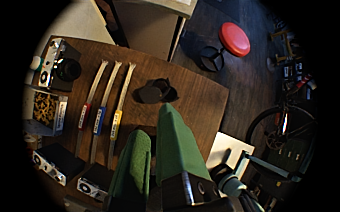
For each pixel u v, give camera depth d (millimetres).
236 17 1241
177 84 216
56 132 150
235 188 305
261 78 1350
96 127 175
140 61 200
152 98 190
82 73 177
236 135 1264
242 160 386
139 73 201
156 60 206
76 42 168
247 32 1292
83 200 180
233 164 482
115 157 197
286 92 506
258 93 1335
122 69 194
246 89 1277
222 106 238
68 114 174
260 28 1383
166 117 62
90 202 184
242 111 1270
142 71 202
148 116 208
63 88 146
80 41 170
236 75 1236
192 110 224
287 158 925
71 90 170
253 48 1314
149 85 206
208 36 1145
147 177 70
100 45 181
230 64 1214
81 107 180
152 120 209
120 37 905
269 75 1404
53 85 119
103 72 187
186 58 1099
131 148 78
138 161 76
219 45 1178
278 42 1534
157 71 207
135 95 201
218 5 1170
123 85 187
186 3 295
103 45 183
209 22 1146
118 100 195
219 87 235
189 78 220
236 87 1239
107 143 193
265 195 1133
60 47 110
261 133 1381
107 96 182
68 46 127
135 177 64
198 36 1120
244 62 1266
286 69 1373
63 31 185
